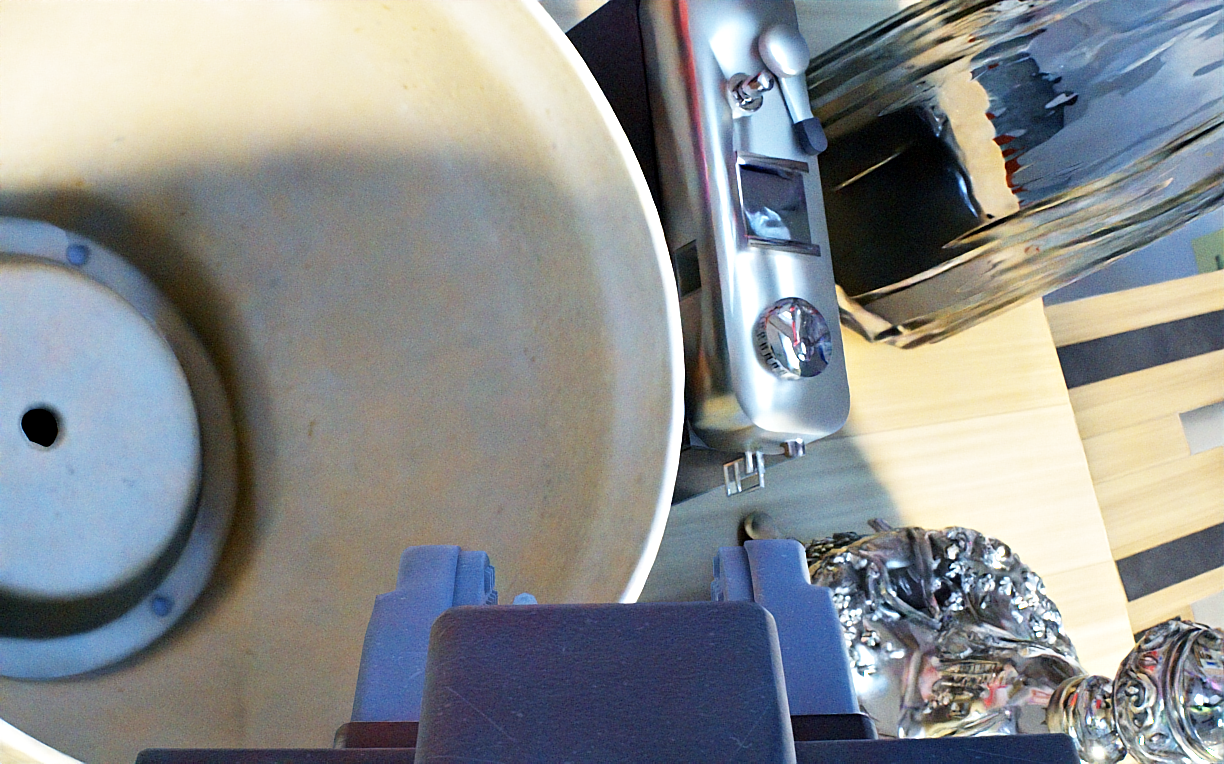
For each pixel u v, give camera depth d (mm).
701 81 423
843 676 227
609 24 449
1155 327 1362
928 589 451
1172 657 389
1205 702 381
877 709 428
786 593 242
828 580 440
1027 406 556
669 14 431
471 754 167
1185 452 1345
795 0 548
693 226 419
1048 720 415
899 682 432
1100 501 1282
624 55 443
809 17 550
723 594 247
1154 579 1291
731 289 412
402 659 230
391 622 237
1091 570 553
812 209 431
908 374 533
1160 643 392
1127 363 1334
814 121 435
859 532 508
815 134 434
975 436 541
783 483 498
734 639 182
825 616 238
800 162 429
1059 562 546
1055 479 555
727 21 432
